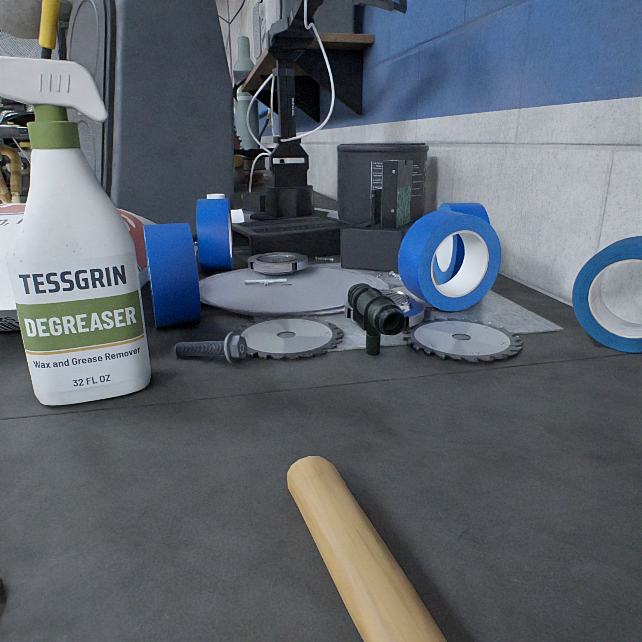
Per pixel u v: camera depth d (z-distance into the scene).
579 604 0.231
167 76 0.957
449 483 0.316
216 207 0.790
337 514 0.255
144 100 0.942
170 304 0.536
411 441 0.360
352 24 1.389
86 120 0.992
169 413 0.400
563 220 0.684
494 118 0.828
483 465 0.333
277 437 0.367
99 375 0.408
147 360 0.432
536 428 0.375
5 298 0.500
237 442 0.361
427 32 1.044
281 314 0.605
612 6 0.570
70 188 0.368
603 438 0.361
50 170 0.362
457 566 0.253
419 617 0.200
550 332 0.562
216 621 0.225
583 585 0.241
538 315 0.617
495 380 0.451
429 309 0.624
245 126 3.833
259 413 0.399
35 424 0.385
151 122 0.960
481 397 0.421
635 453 0.343
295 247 0.904
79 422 0.388
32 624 0.223
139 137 0.953
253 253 0.873
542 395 0.423
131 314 0.408
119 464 0.337
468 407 0.406
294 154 1.305
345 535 0.242
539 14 0.695
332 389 0.437
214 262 0.805
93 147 0.965
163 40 0.936
